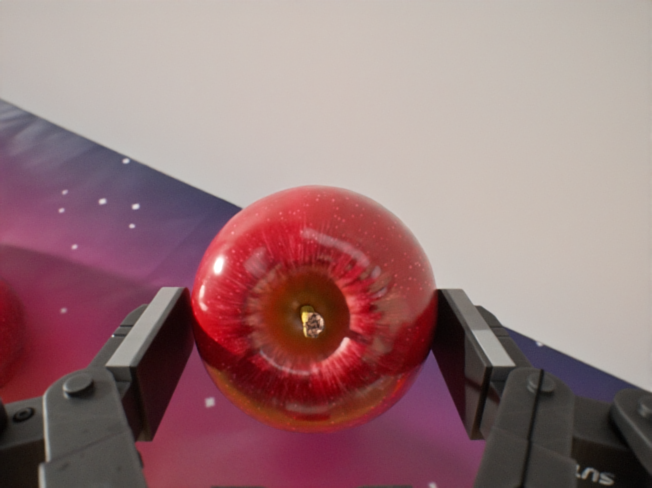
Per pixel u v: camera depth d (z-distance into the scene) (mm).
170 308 104
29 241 309
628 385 243
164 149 329
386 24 166
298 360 99
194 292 108
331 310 105
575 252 197
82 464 56
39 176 354
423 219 235
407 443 222
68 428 67
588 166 165
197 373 246
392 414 232
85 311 272
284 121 236
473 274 246
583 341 238
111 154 374
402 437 224
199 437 223
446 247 242
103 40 269
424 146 199
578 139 159
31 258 299
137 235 313
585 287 209
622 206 169
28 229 316
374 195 242
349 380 96
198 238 312
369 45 176
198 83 251
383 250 99
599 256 192
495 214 206
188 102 269
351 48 182
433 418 230
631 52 131
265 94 229
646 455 67
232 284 98
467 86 167
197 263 297
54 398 74
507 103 164
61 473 54
